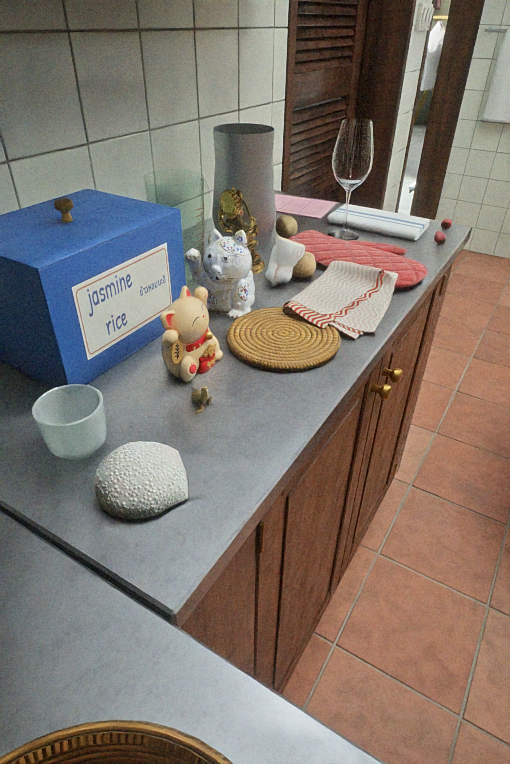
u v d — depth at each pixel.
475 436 1.857
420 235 1.101
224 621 0.580
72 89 0.771
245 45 1.091
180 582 0.424
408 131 2.262
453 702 1.135
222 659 0.374
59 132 0.776
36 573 0.428
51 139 0.768
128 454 0.483
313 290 0.847
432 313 1.173
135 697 0.352
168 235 0.687
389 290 0.858
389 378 0.982
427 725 1.096
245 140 0.885
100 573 0.440
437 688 1.158
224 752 0.327
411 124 2.255
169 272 0.715
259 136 0.889
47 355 0.606
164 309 0.732
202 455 0.546
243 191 0.935
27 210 0.675
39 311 0.566
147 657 0.374
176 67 0.940
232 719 0.342
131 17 0.821
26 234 0.603
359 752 0.328
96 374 0.653
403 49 1.903
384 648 1.229
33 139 0.743
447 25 2.758
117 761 0.285
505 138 2.920
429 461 1.749
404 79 2.004
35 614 0.399
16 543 0.452
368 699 1.136
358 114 2.104
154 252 0.673
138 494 0.463
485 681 1.171
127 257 0.633
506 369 2.217
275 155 1.345
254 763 0.322
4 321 0.619
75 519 0.474
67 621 0.395
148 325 0.713
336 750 0.329
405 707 1.124
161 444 0.510
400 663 1.201
